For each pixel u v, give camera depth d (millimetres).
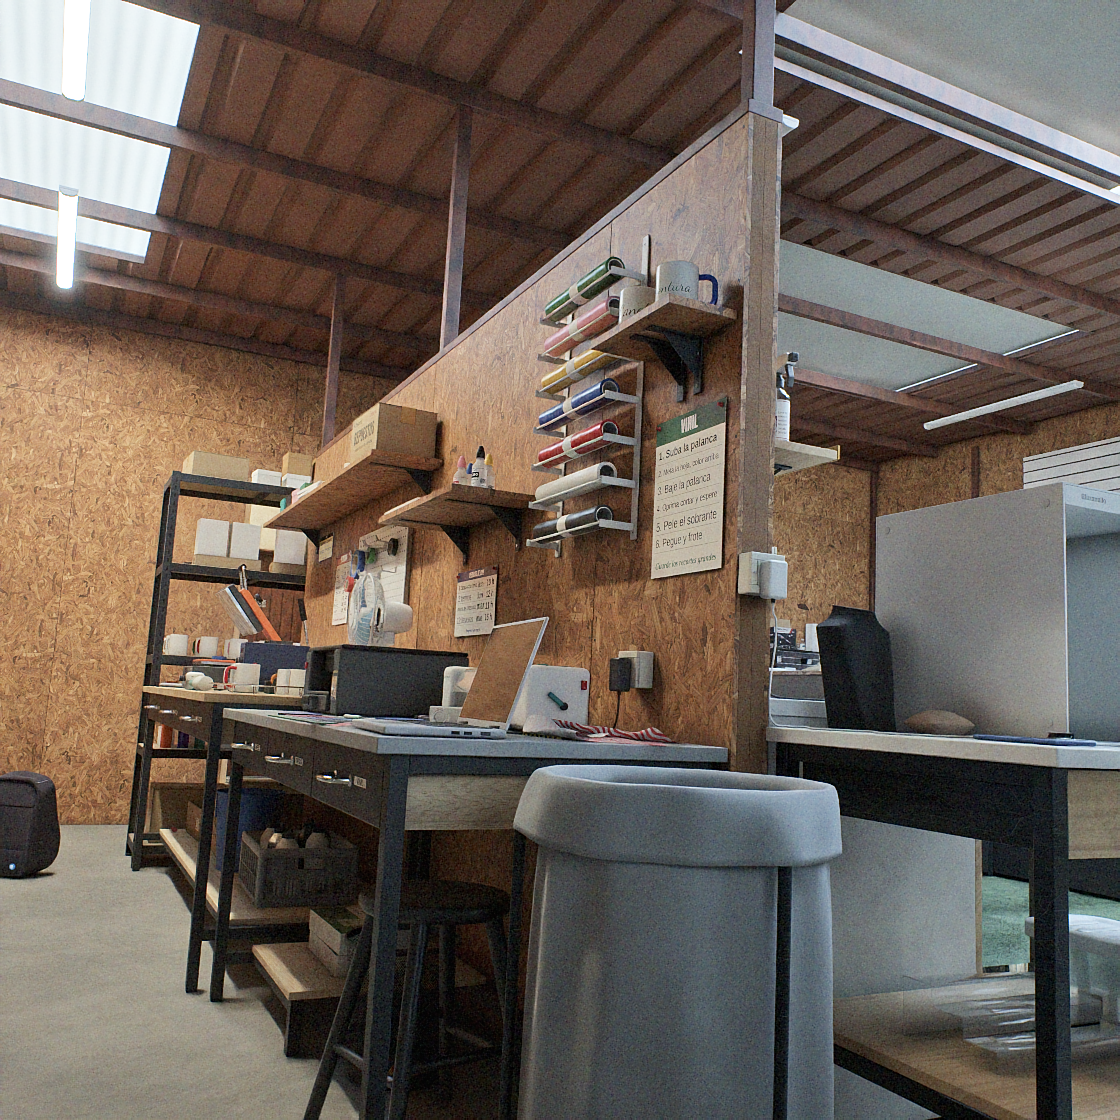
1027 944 3884
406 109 3818
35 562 5811
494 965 1926
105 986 2770
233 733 2898
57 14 3468
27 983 2760
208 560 4815
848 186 4253
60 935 3290
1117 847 1336
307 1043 2406
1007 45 3375
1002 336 5905
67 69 3480
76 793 5789
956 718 1633
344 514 4327
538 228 4698
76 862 4601
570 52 3467
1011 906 4690
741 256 1912
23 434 5848
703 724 1861
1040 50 3392
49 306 5921
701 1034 1121
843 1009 1711
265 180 4407
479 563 2939
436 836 3014
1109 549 1949
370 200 4368
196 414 6288
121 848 5045
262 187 4470
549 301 2690
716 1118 1108
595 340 2082
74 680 5841
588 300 2376
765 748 1812
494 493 2547
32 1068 2166
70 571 5888
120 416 6091
